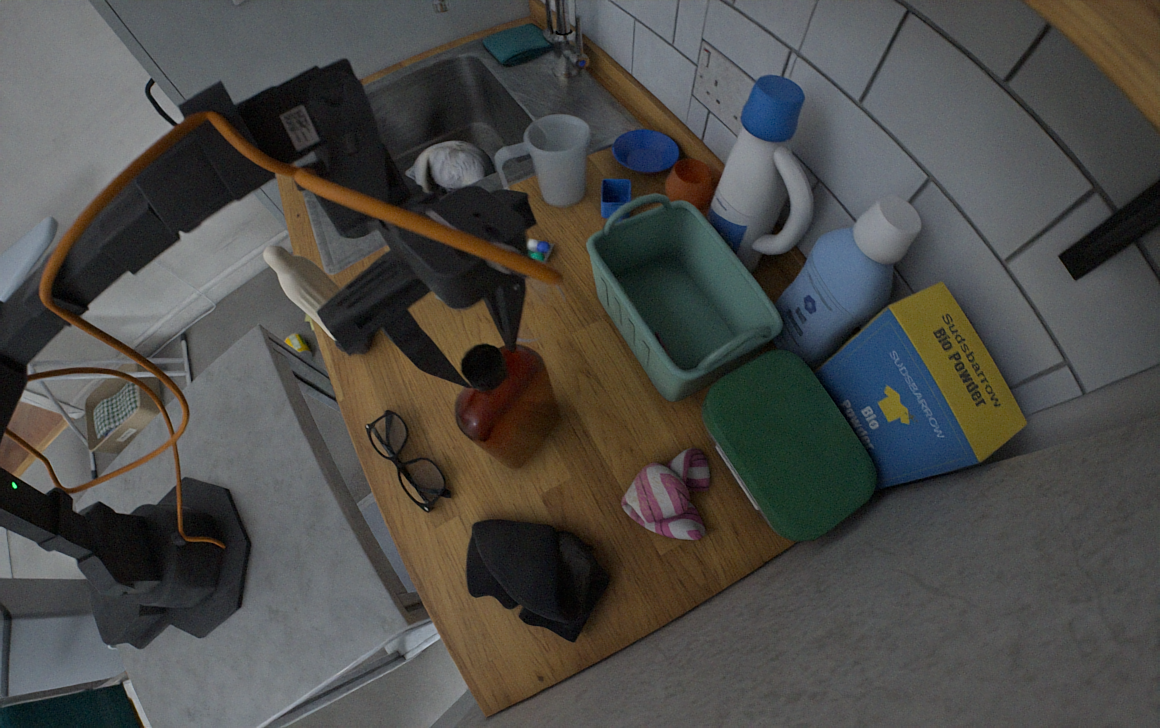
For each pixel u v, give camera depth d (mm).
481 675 459
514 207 257
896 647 176
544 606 410
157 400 328
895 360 347
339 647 442
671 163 586
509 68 669
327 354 541
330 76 152
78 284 137
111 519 337
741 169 399
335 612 451
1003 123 220
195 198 140
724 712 216
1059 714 82
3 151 510
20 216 682
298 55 561
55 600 908
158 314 1398
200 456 487
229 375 513
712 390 434
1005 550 183
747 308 491
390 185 211
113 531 334
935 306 328
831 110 355
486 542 456
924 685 138
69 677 872
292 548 465
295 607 450
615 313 513
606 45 604
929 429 342
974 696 114
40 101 507
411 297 253
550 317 553
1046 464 230
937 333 322
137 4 304
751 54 389
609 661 453
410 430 519
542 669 463
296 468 487
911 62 252
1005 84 202
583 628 473
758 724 185
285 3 461
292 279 384
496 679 459
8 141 505
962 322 325
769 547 494
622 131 627
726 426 427
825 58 319
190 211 142
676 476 465
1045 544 160
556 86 655
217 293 1525
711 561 491
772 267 575
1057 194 214
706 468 503
